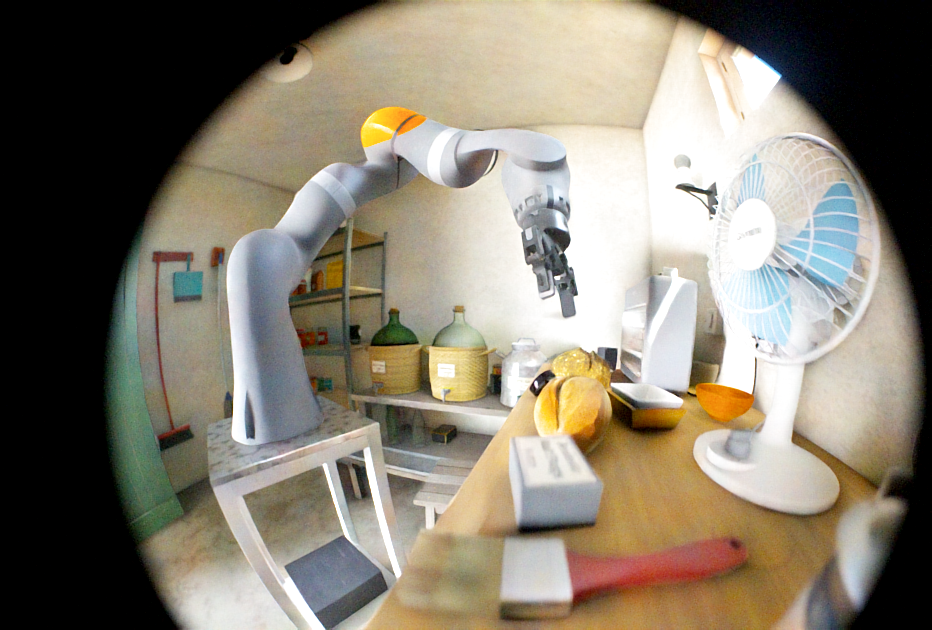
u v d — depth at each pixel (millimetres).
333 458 477
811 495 157
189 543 662
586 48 591
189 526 758
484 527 192
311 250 474
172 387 962
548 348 1635
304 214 408
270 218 1544
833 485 160
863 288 176
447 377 1347
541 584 123
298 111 748
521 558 141
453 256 1608
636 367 603
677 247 981
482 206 1496
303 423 475
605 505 219
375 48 506
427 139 396
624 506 216
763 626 79
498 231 1520
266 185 1365
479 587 123
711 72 349
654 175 1133
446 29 482
